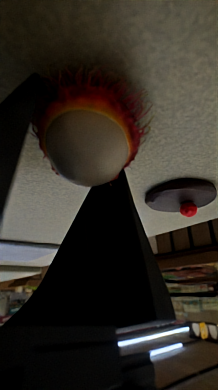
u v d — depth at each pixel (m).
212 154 0.141
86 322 0.089
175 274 2.387
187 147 0.133
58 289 0.103
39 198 0.194
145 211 0.239
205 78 0.089
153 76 0.087
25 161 0.139
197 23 0.070
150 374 0.070
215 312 5.355
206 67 0.084
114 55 0.079
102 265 0.095
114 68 0.084
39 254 0.422
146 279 0.083
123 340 12.490
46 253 0.414
